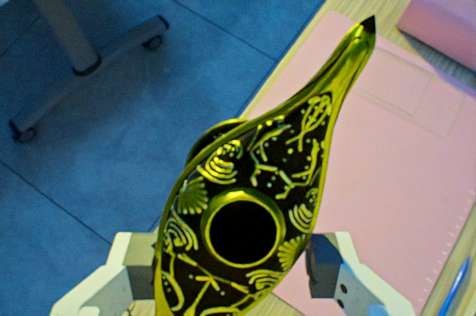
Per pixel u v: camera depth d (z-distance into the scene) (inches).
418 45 22.71
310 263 5.90
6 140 51.55
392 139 20.75
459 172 20.29
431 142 20.77
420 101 21.50
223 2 59.47
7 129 52.04
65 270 46.72
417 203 19.71
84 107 53.37
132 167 50.96
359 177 20.04
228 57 56.52
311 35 22.61
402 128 20.96
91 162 51.00
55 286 46.10
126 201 49.55
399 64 22.19
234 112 53.86
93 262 47.12
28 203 49.06
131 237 5.70
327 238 5.75
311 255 5.82
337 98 4.66
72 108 53.27
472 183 20.13
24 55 55.63
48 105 48.75
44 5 37.76
